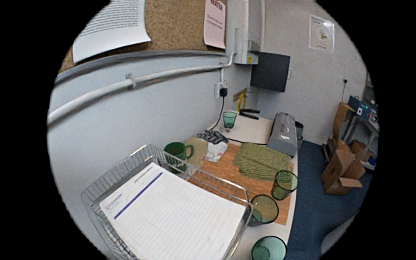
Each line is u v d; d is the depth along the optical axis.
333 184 1.016
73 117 0.183
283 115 0.733
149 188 0.291
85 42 0.139
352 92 1.260
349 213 0.753
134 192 0.274
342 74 1.258
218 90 0.722
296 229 0.850
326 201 1.025
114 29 0.188
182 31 0.378
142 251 0.155
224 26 0.590
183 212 0.245
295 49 1.527
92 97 0.204
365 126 1.270
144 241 0.175
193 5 0.357
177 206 0.257
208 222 0.228
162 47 0.339
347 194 0.995
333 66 1.300
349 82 1.230
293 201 0.348
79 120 0.200
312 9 0.972
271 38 1.627
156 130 0.444
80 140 0.210
